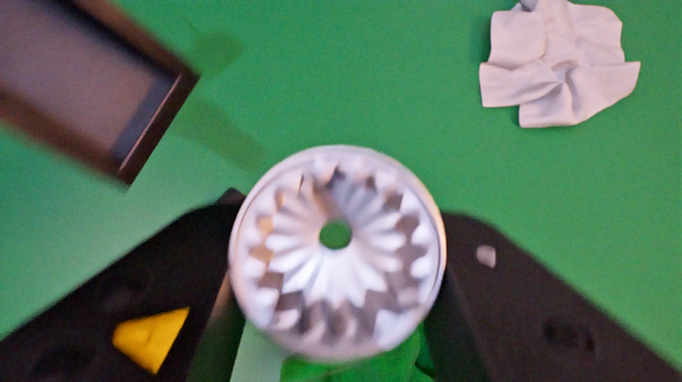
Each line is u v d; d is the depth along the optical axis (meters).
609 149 0.469
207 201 0.439
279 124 0.474
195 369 0.068
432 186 0.449
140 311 0.076
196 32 0.520
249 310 0.093
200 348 0.070
